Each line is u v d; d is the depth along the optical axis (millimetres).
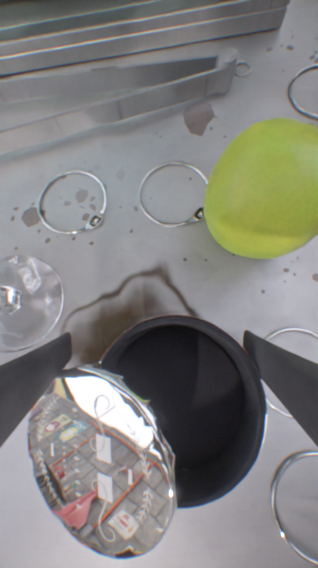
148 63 179
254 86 192
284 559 126
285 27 204
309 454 133
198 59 178
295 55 197
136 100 178
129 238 171
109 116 184
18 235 177
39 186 185
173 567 128
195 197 174
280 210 108
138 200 175
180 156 183
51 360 115
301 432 138
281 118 112
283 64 195
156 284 162
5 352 159
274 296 155
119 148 188
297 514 129
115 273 166
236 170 113
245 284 158
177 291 160
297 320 151
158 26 192
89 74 183
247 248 128
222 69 174
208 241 167
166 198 176
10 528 137
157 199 176
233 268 161
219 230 130
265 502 132
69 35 190
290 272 158
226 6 185
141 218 174
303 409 84
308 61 194
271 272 159
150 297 161
